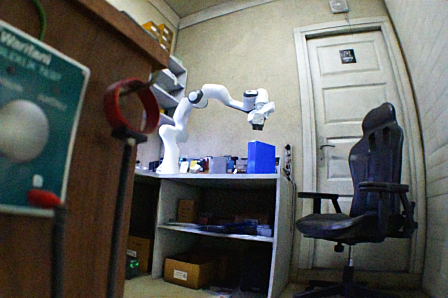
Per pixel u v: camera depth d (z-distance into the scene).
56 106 0.166
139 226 2.235
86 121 0.224
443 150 0.955
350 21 1.729
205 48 2.565
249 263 1.408
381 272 1.279
